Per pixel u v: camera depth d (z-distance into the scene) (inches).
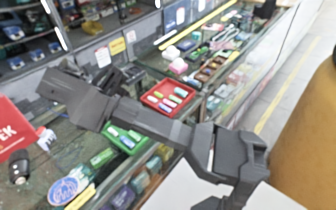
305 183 47.78
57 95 12.63
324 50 113.80
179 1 112.72
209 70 42.00
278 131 76.65
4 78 65.19
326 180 42.70
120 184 27.23
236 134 14.45
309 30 130.65
